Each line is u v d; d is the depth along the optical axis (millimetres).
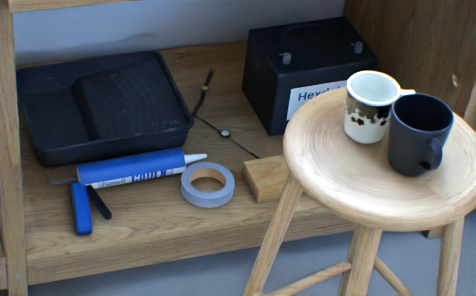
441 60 2175
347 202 1483
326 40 2289
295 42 2273
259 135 2291
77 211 2029
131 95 2288
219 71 2452
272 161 2173
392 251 2286
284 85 2201
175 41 2517
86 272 2053
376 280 2217
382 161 1561
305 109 1634
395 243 2305
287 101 2236
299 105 2256
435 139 1465
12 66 1677
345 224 2202
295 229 2162
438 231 2318
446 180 1540
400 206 1488
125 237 2024
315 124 1609
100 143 2132
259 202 2130
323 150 1565
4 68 1675
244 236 2128
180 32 2504
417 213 1479
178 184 2150
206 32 2528
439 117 1529
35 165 2153
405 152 1496
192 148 2238
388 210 1479
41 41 2399
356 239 1934
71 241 2003
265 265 1789
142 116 2237
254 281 1820
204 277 2179
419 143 1475
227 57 2497
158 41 2502
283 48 2252
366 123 1548
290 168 1545
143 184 2140
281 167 2161
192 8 2468
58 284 2128
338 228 2204
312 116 1623
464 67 2065
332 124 1614
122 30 2448
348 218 1488
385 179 1530
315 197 1506
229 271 2198
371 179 1527
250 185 2147
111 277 2155
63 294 2110
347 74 2247
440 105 1520
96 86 2315
